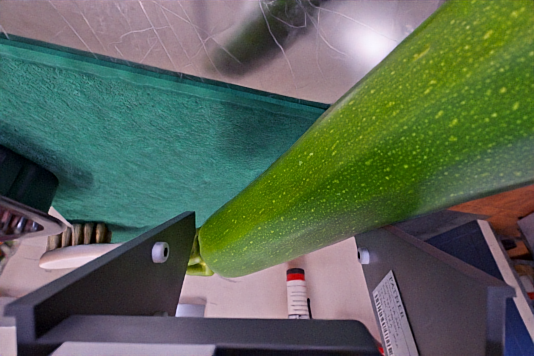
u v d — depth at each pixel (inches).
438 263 2.19
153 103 5.55
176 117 5.90
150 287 2.94
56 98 5.47
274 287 59.52
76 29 4.40
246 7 4.08
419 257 2.48
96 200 9.52
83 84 5.16
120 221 11.21
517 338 79.65
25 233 7.69
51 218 6.85
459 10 1.98
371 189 2.56
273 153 6.99
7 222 8.08
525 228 91.86
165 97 5.41
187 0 4.01
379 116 2.35
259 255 3.93
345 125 2.64
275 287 59.57
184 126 6.14
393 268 3.02
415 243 2.64
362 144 2.46
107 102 5.55
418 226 103.57
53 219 6.90
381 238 3.35
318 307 59.66
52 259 10.22
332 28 4.34
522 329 78.78
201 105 5.59
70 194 9.14
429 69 2.07
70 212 10.46
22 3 4.07
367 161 2.47
